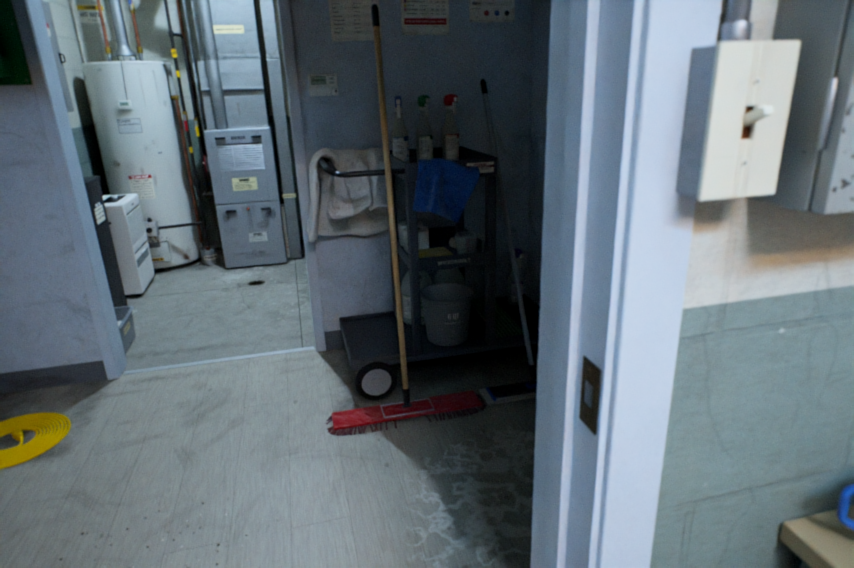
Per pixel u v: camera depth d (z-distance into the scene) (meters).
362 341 2.528
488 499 1.809
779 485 0.647
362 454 2.050
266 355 2.830
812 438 0.635
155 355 2.875
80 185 2.446
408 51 2.514
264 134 3.968
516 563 1.565
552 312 0.626
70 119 3.746
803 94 0.441
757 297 0.549
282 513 1.778
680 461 0.595
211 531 1.714
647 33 0.425
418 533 1.681
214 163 3.948
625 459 0.557
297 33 2.382
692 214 0.485
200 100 4.008
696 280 0.524
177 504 1.831
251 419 2.290
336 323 2.844
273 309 3.425
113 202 3.526
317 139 2.539
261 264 4.255
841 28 0.406
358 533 1.688
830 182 0.427
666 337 0.521
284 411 2.339
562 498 0.634
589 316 0.546
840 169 0.425
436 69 2.569
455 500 1.809
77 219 2.392
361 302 2.841
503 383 2.501
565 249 0.555
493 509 1.766
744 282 0.539
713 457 0.606
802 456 0.641
